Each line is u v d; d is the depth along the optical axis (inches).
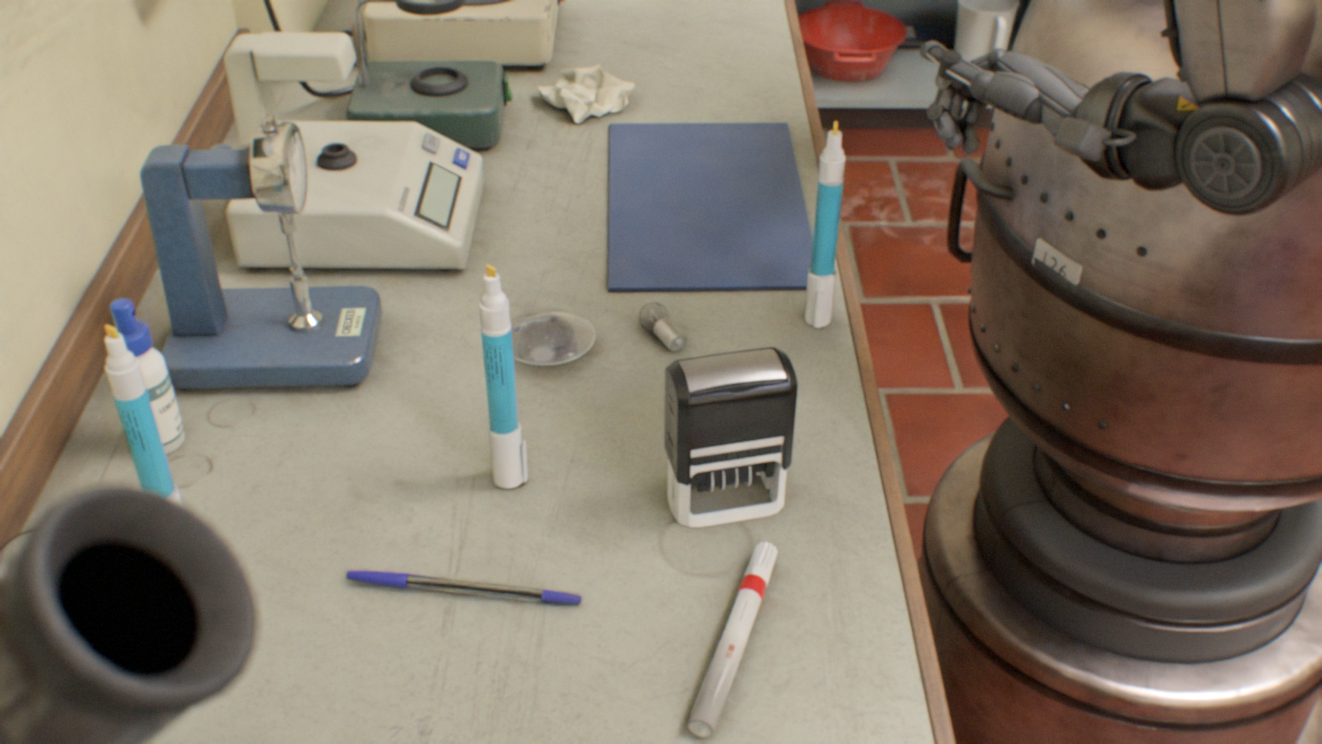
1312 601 48.45
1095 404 39.54
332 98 52.07
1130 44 35.11
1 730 8.56
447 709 29.24
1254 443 38.38
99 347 37.98
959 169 42.30
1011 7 116.50
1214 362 36.77
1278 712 46.00
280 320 38.73
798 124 50.98
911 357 92.29
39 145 35.48
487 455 35.82
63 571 8.56
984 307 43.11
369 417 36.98
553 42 55.01
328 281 42.17
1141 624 45.23
